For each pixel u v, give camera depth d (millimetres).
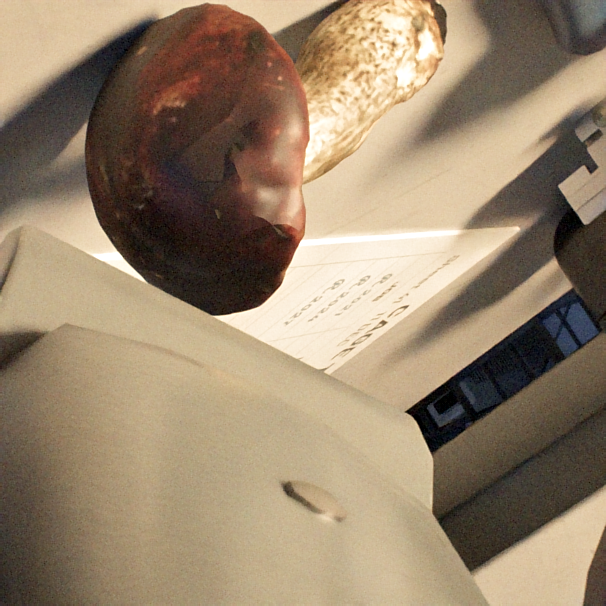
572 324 3063
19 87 165
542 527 543
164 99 153
